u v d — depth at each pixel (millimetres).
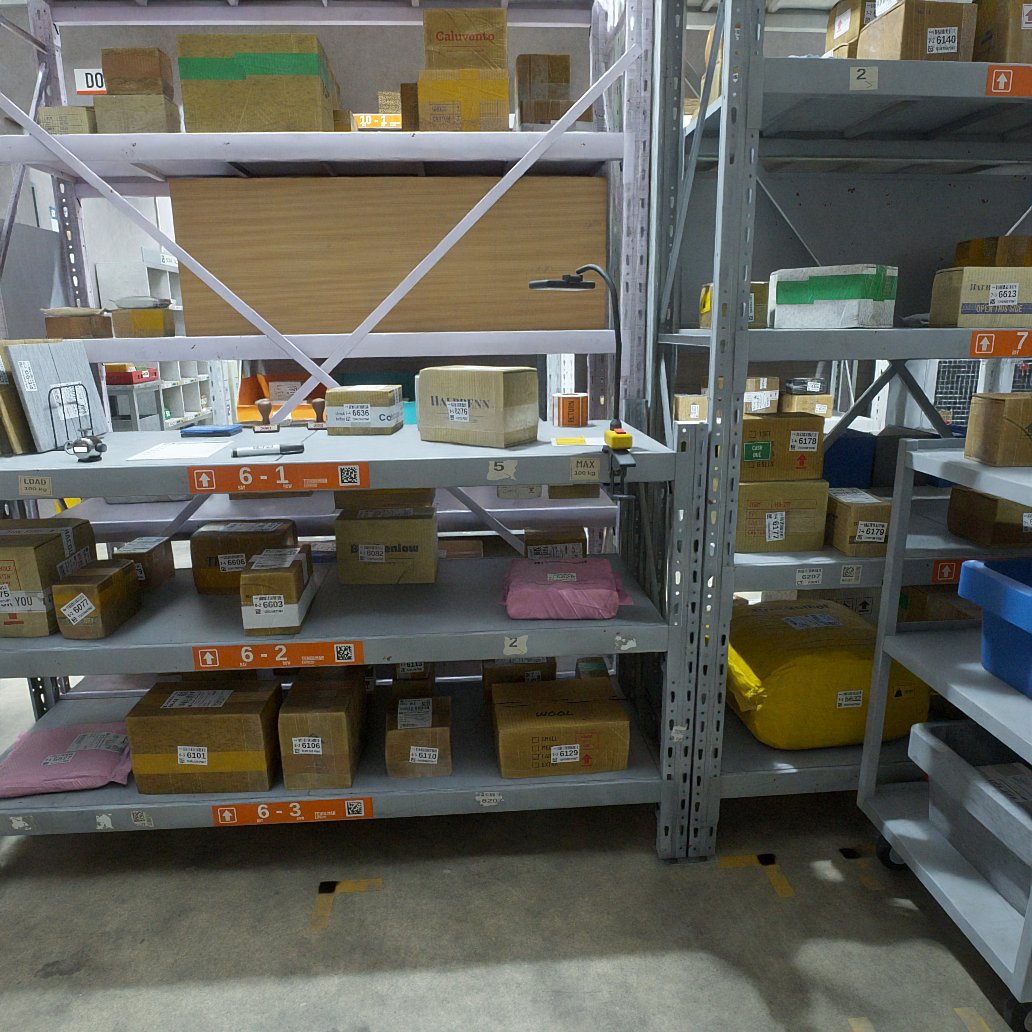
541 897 1519
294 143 1688
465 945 1402
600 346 1851
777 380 3702
